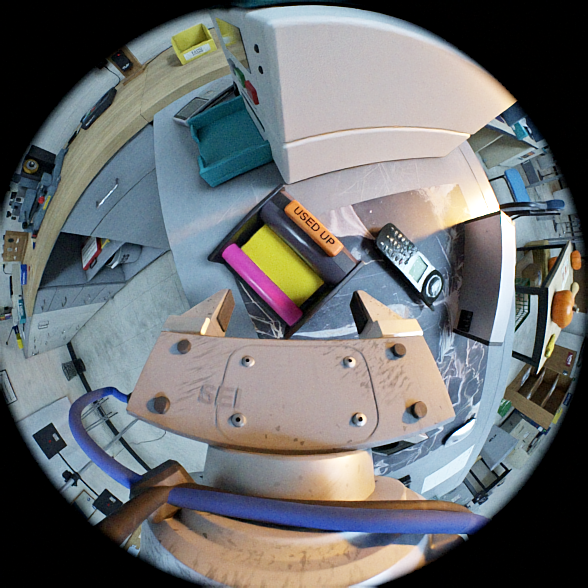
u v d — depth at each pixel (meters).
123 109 0.155
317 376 0.051
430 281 0.159
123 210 0.430
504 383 0.191
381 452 0.156
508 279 0.105
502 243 0.101
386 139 0.112
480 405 0.200
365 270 0.183
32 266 0.238
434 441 0.212
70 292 0.567
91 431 1.057
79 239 0.619
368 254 0.181
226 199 0.183
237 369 0.053
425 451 0.216
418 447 0.214
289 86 0.050
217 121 0.152
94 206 0.308
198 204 0.185
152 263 1.121
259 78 0.053
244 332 0.200
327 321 0.192
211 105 0.155
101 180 0.252
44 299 0.383
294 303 0.169
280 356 0.057
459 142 0.102
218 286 0.195
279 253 0.171
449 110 0.055
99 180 0.247
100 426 1.258
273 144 0.124
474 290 0.150
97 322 1.241
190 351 0.057
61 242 0.469
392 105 0.066
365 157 0.144
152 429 1.374
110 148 0.187
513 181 0.442
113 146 0.189
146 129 0.215
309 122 0.083
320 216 0.179
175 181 0.182
